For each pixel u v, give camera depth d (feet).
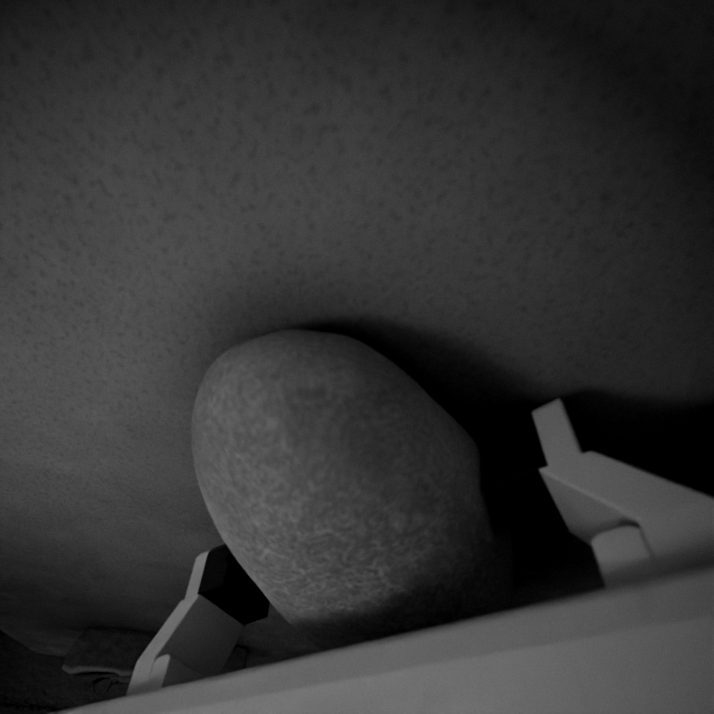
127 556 0.634
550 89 0.174
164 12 0.166
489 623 0.206
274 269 0.247
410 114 0.184
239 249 0.240
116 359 0.316
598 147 0.188
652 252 0.222
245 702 0.268
